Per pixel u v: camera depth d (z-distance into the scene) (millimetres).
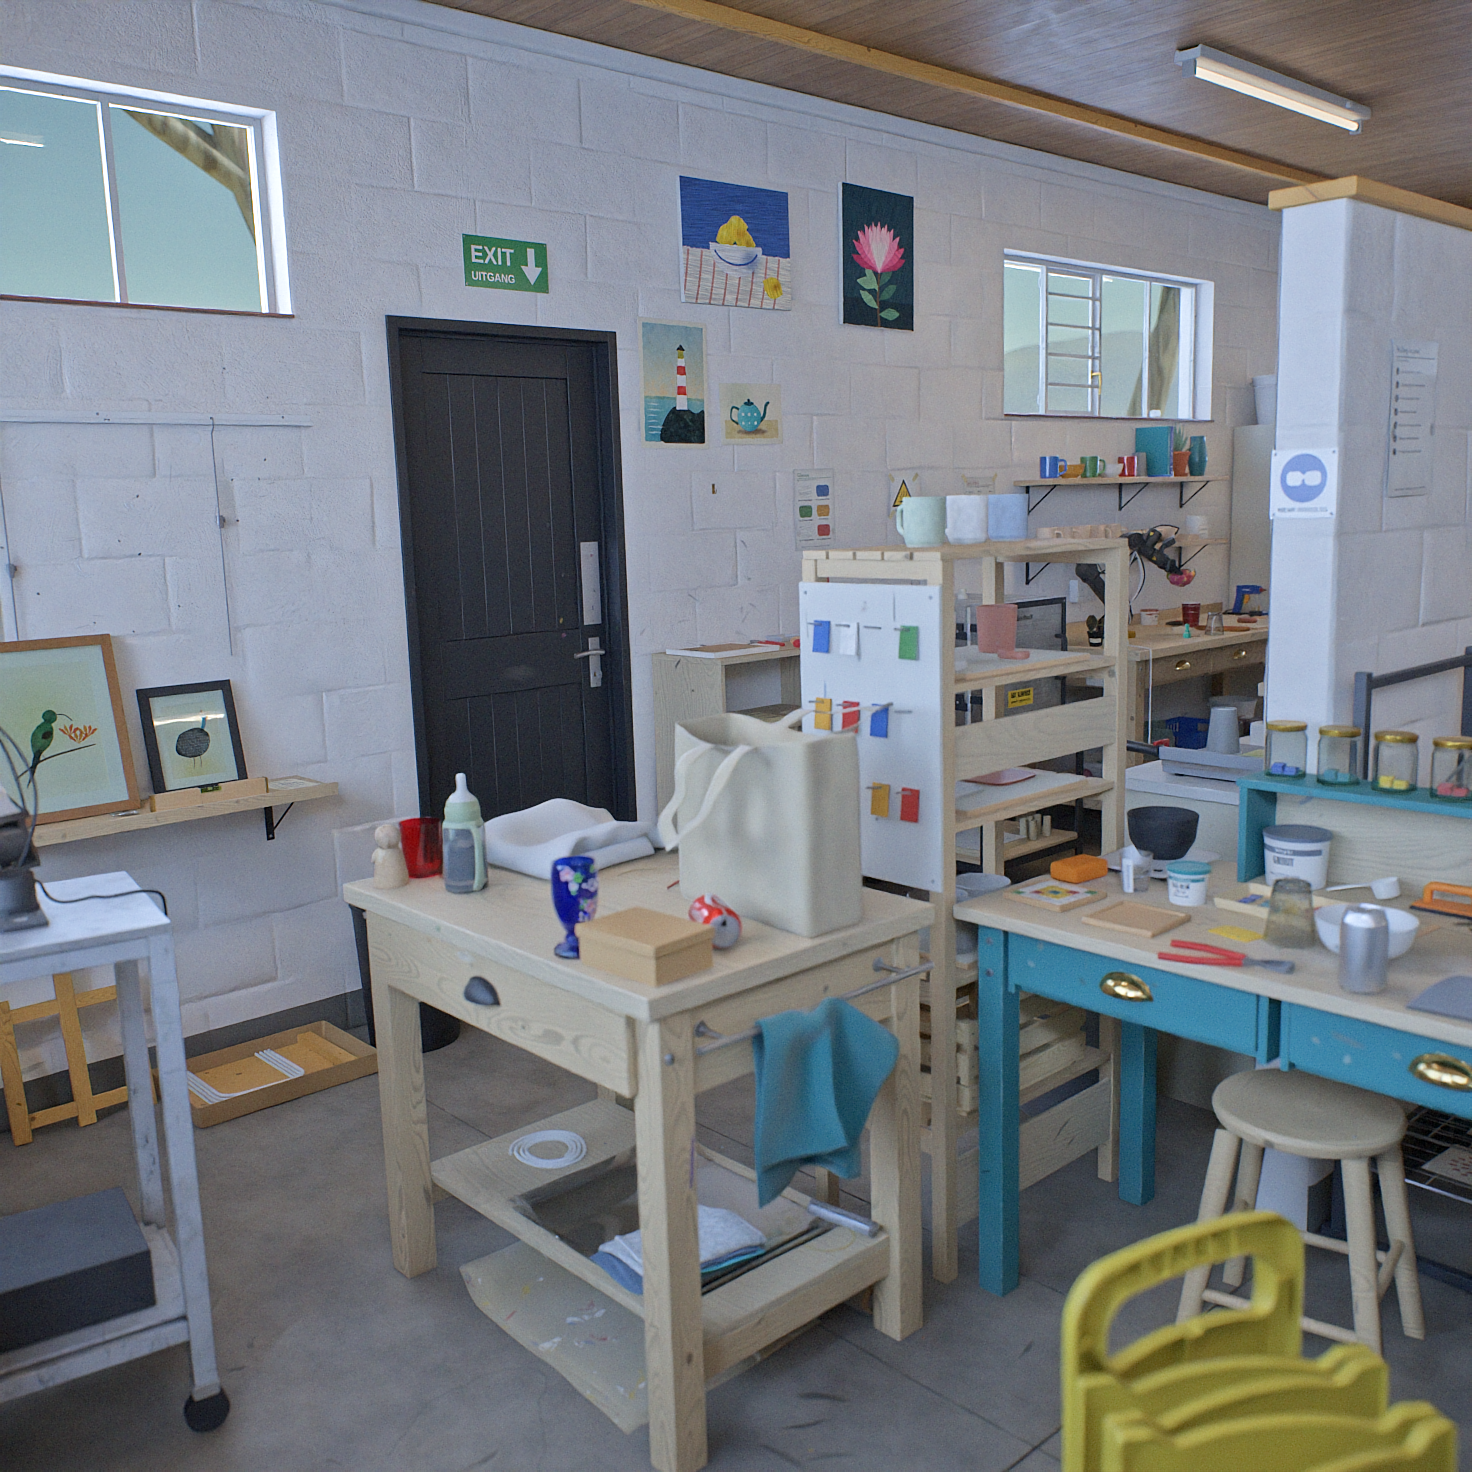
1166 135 5592
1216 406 7060
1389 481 2696
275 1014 3949
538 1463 2224
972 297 5691
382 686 4070
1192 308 7011
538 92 4222
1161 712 7001
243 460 3729
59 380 3406
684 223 4619
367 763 4067
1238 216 7015
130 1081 2524
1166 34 4382
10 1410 2396
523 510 4433
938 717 2509
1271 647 2704
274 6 3666
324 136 3789
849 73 4687
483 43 4085
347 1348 2545
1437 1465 1201
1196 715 7234
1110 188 6253
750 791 2344
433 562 4226
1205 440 6741
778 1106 2116
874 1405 2342
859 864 2308
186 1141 2239
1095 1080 3333
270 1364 2504
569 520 4556
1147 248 6507
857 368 5277
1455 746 2351
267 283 3821
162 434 3580
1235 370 7148
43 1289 2206
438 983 2478
